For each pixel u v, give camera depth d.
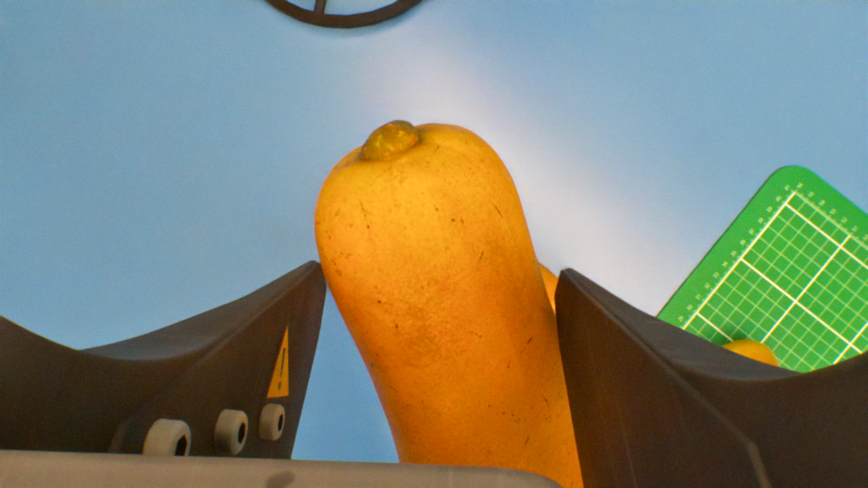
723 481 0.070
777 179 0.466
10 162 0.486
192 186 0.483
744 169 0.469
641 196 0.472
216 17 0.477
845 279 0.467
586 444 0.128
